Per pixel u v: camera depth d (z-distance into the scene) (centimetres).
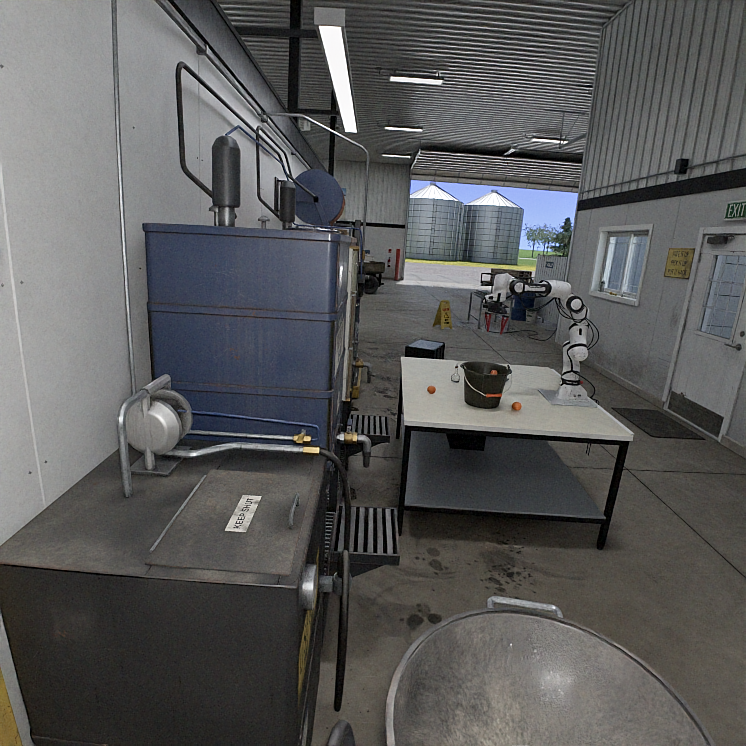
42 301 111.7
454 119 1402.5
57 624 94.5
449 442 360.5
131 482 118.3
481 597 234.1
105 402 143.4
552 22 755.1
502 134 1538.6
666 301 562.7
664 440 457.4
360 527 203.4
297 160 458.9
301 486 128.4
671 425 498.9
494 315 1284.1
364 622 213.9
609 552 275.6
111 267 141.9
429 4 730.1
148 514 111.3
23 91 99.0
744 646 207.3
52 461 119.0
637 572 258.3
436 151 1770.2
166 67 166.9
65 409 123.5
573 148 1652.6
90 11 119.3
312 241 151.8
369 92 1200.3
